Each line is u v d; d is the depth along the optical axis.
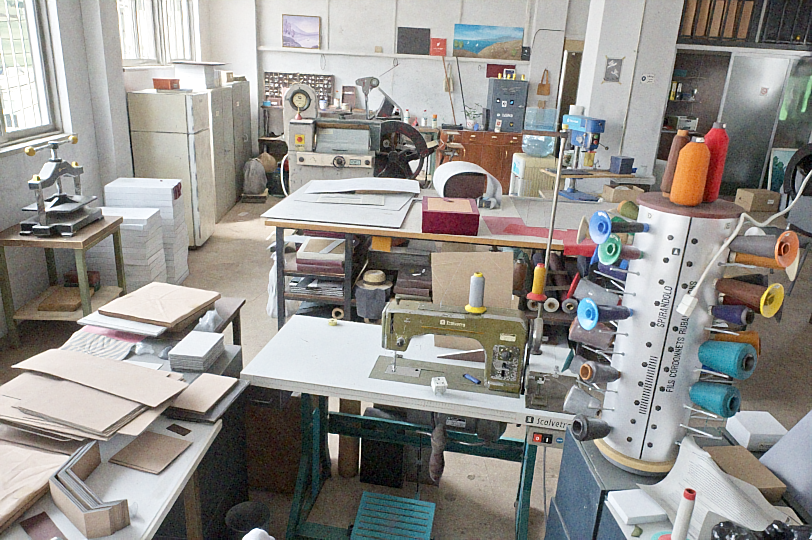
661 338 1.455
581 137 4.653
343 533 2.347
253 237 6.307
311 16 8.355
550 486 2.792
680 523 1.278
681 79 11.015
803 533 1.230
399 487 2.720
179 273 4.934
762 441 1.706
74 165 3.905
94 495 1.397
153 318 2.302
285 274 3.679
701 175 1.355
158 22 6.433
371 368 2.185
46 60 4.324
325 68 8.613
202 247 5.898
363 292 3.653
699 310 1.424
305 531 2.347
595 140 4.579
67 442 1.668
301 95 6.045
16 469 1.501
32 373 1.875
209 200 6.006
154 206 4.599
